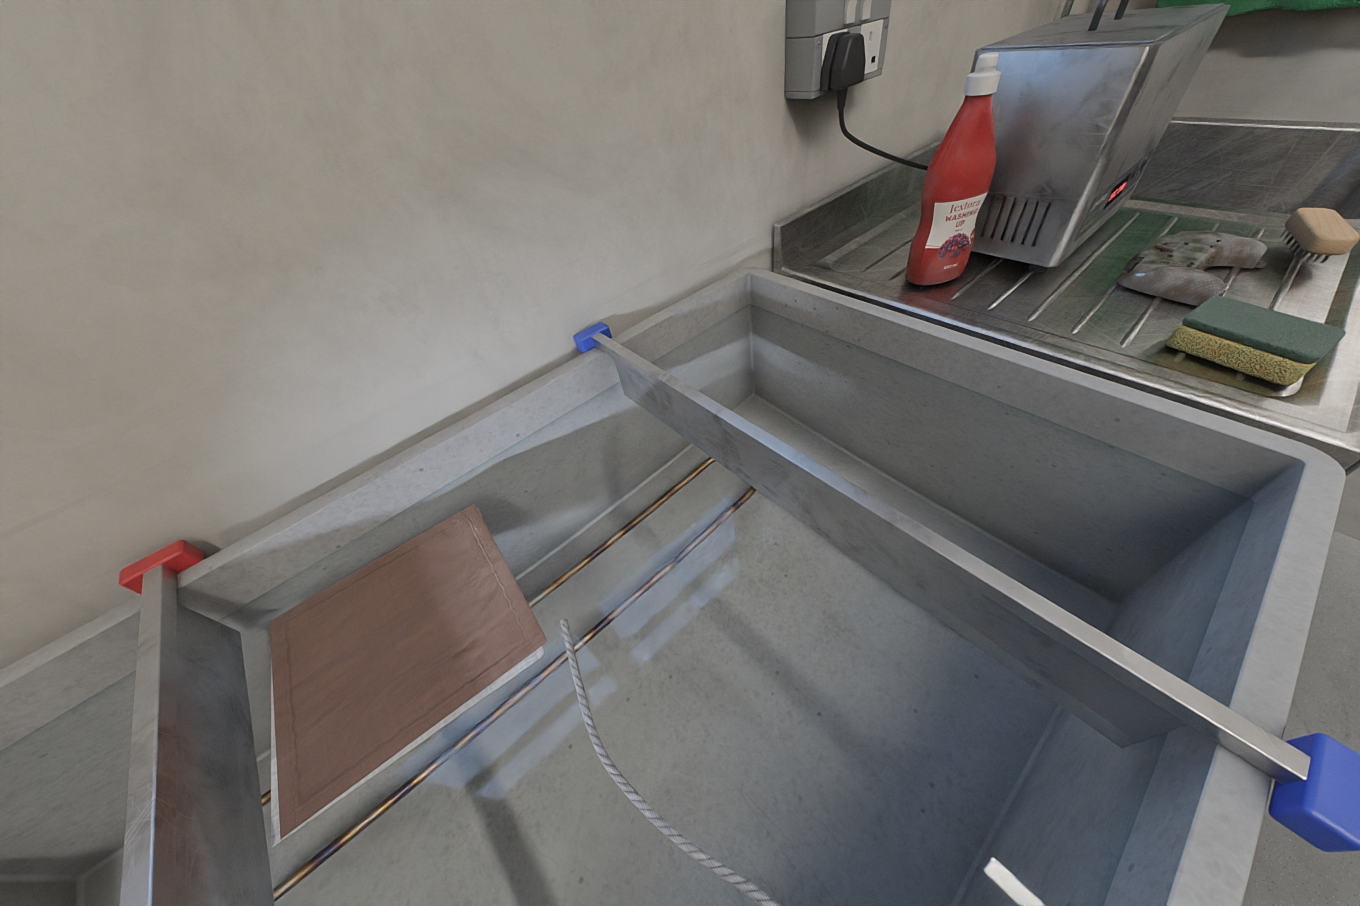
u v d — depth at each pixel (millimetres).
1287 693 209
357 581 367
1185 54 472
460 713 287
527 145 382
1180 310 489
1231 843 177
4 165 229
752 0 454
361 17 286
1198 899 168
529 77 360
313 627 342
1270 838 821
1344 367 395
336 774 270
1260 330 400
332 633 336
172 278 285
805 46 489
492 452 452
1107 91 437
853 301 498
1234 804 185
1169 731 238
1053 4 861
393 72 307
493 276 413
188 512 346
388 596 353
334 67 288
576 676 291
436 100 329
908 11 609
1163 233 607
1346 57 788
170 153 261
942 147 489
